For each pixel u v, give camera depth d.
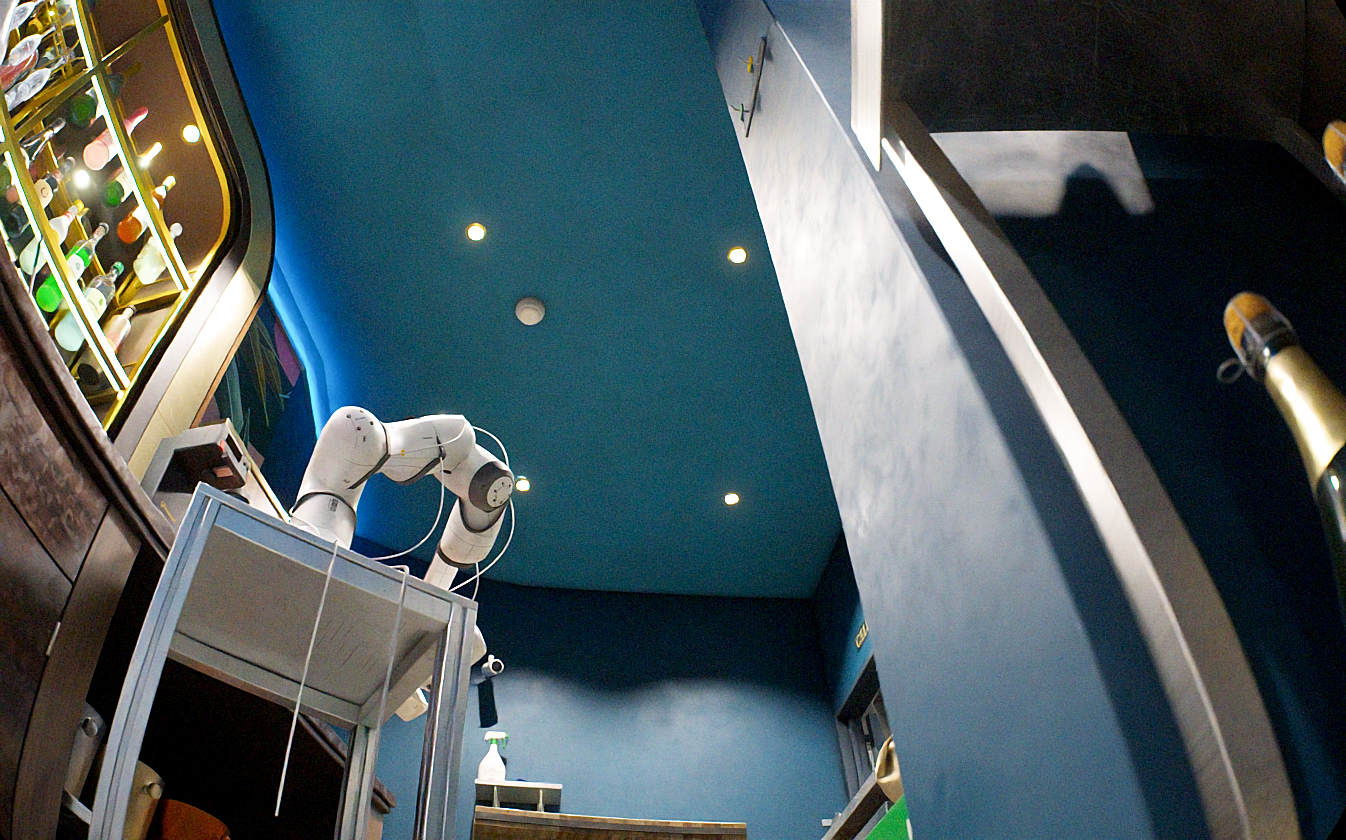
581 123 2.639
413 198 2.808
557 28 2.429
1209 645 0.299
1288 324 0.358
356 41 2.433
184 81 2.154
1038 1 0.670
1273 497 0.421
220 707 1.581
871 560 0.676
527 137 2.660
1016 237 0.653
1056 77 0.720
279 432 3.221
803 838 3.285
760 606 4.214
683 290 3.069
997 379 0.525
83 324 1.678
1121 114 0.742
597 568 4.051
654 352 3.242
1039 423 0.491
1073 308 0.575
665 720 3.658
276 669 1.312
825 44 1.052
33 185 1.452
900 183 0.734
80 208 1.770
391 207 2.846
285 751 1.702
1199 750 0.281
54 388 1.029
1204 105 0.728
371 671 1.313
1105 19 0.677
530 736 3.505
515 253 2.937
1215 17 0.660
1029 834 0.390
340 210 2.899
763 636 4.076
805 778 3.509
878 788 1.754
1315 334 0.529
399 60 2.468
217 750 1.719
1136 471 0.378
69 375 1.057
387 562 4.094
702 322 3.163
